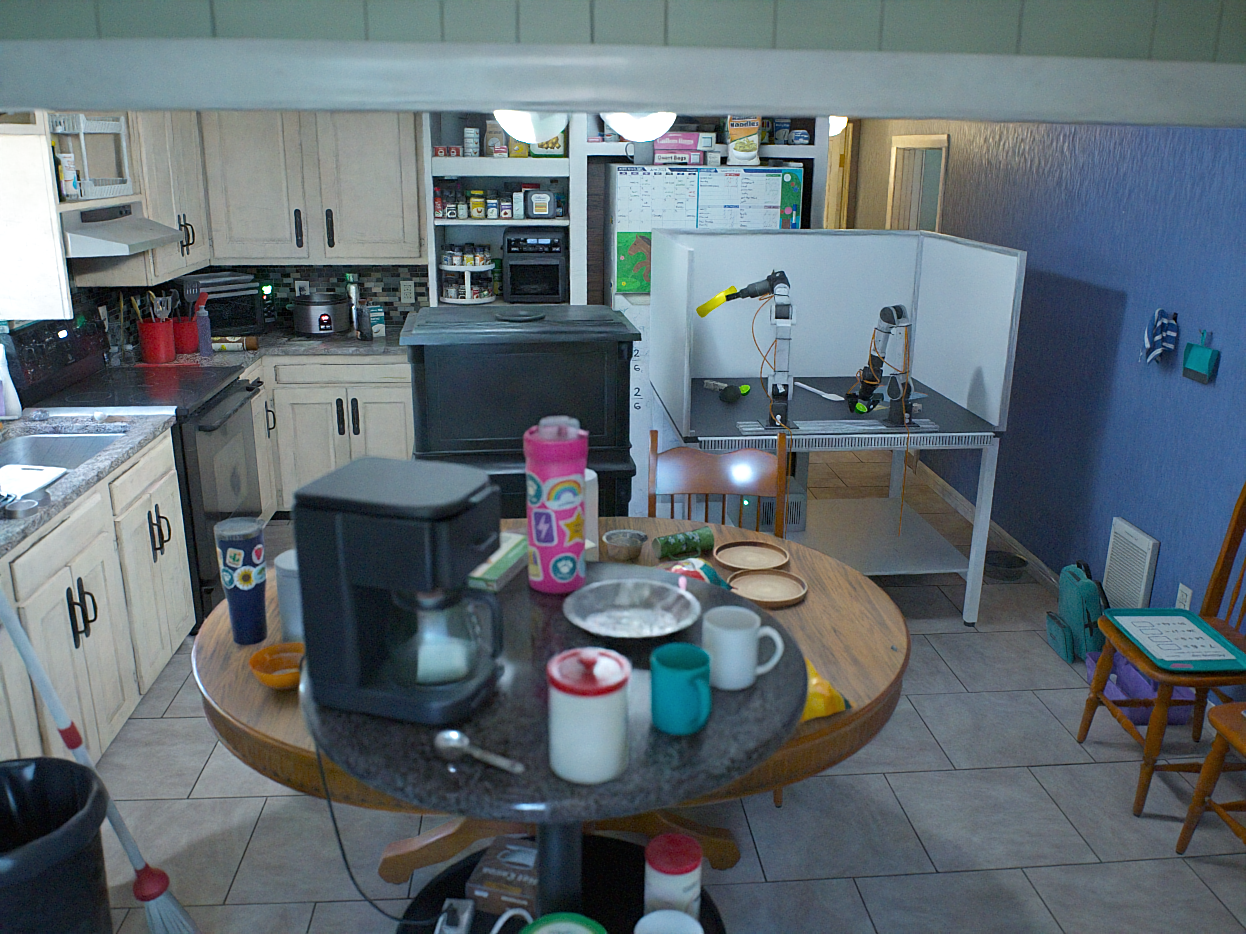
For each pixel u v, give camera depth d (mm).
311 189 4993
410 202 5030
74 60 1347
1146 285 3733
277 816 2913
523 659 1591
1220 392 3327
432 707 1383
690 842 1820
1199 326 3430
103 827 2847
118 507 3184
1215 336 3347
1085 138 4133
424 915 1844
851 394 4042
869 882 2677
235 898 2587
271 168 4930
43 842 1798
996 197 4965
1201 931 2499
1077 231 4214
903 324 3773
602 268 5517
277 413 4983
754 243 4568
